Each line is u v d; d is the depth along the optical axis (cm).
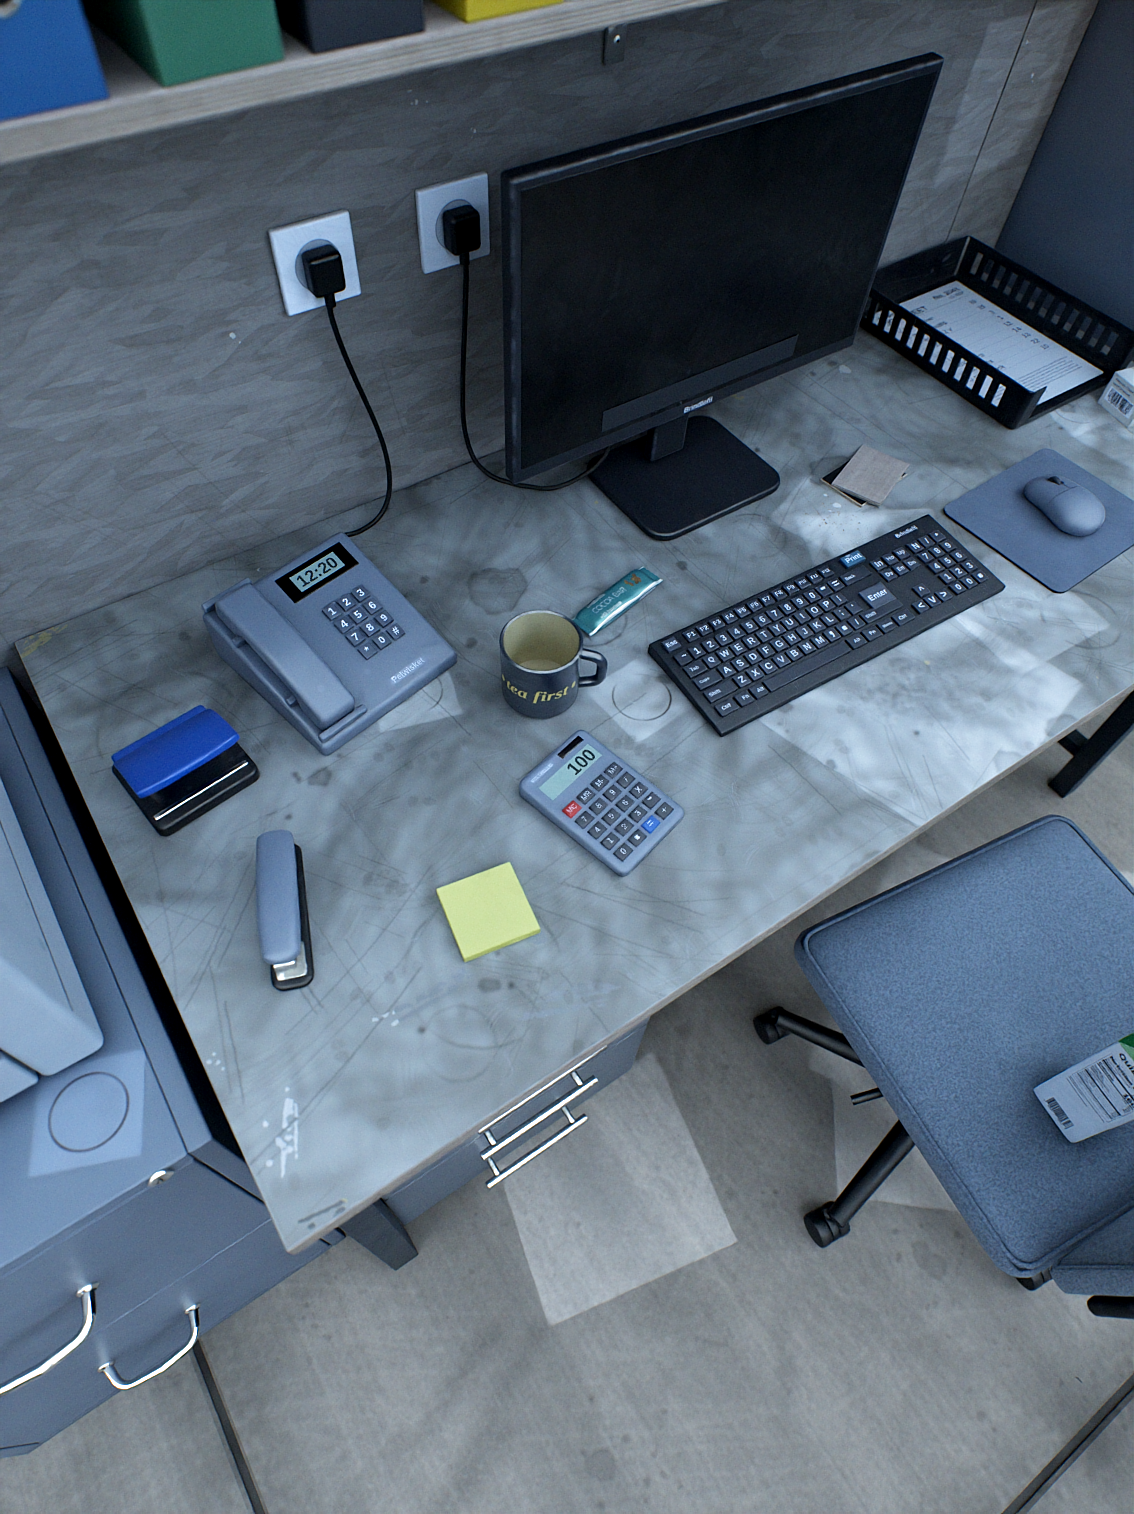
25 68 47.3
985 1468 123.6
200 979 82.3
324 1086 77.4
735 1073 151.9
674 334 101.7
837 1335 131.6
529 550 114.0
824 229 103.1
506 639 96.9
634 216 87.4
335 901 86.9
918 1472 123.1
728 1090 150.3
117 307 84.9
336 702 93.2
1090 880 122.1
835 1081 151.6
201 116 52.8
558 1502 120.3
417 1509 119.5
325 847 90.1
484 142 93.2
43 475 92.2
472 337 109.4
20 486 91.7
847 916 119.0
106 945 87.0
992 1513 121.0
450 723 98.9
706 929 86.4
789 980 161.1
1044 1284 136.0
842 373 136.8
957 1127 103.7
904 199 134.8
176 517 104.2
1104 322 136.4
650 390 106.0
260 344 95.2
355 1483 120.8
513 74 90.0
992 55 124.1
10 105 48.0
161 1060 81.2
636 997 82.5
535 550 114.0
